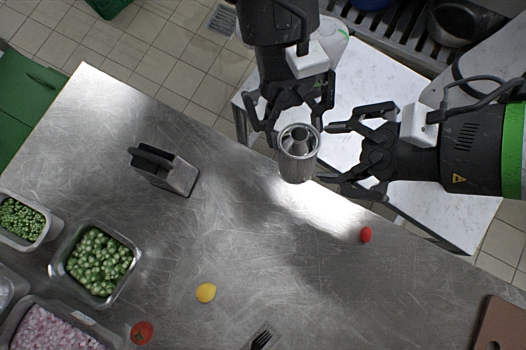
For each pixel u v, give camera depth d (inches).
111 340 25.63
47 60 72.82
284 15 13.03
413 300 29.59
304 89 16.61
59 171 32.49
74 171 32.47
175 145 32.95
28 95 43.69
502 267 62.43
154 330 29.25
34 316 26.80
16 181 32.31
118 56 72.87
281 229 31.06
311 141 18.00
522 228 63.97
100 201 31.80
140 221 31.35
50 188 32.12
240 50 72.90
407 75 40.17
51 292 30.03
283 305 29.60
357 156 38.03
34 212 28.52
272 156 67.58
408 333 29.00
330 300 29.66
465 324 29.12
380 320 29.26
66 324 26.84
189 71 71.91
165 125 33.42
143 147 26.33
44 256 30.73
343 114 39.16
